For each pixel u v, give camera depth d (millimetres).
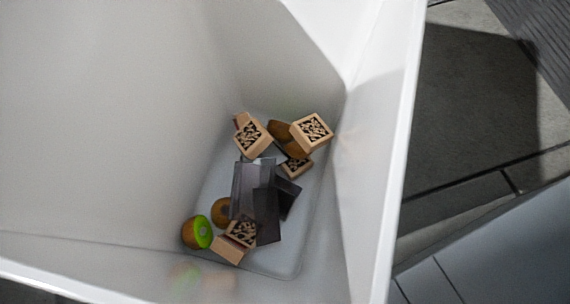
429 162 610
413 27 178
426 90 669
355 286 156
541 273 412
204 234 520
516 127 634
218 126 591
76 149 287
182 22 407
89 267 167
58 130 265
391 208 141
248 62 511
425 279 411
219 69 532
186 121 470
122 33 311
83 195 306
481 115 645
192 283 211
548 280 409
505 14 748
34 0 224
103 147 319
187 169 506
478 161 609
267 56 487
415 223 567
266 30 441
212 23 454
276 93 567
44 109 249
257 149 524
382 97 211
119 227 368
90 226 320
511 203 516
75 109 277
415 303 401
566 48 704
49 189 268
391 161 149
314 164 607
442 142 625
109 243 328
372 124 221
